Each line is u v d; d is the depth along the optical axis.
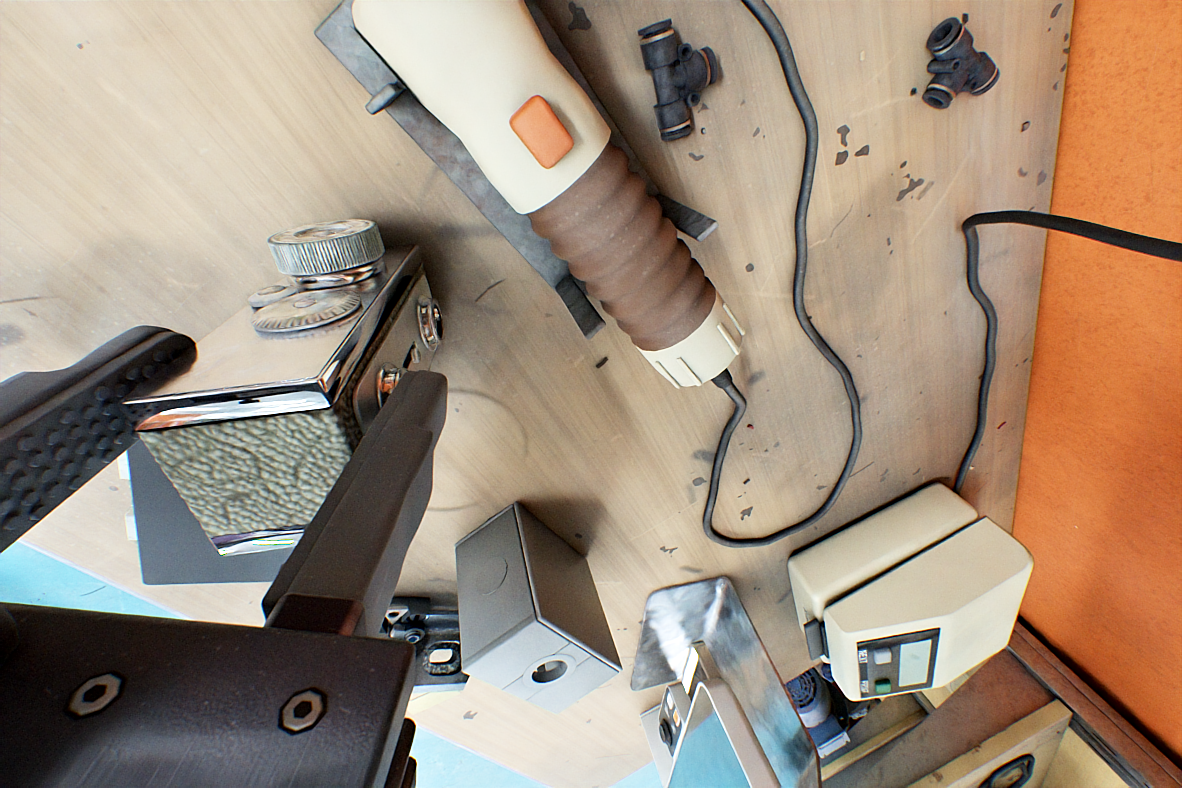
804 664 0.572
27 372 0.104
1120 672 0.541
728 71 0.222
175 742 0.050
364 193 0.204
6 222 0.176
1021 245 0.333
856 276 0.304
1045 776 0.754
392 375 0.144
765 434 0.352
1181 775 0.509
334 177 0.198
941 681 0.423
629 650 0.443
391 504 0.095
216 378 0.114
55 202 0.177
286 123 0.185
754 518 0.399
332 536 0.086
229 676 0.056
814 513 0.419
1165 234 0.286
